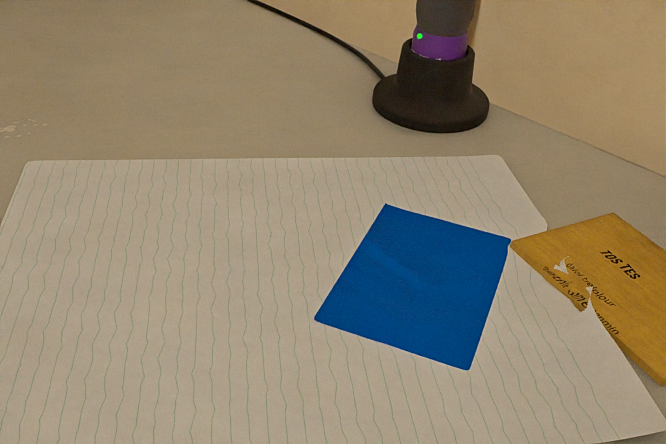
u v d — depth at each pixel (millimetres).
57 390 282
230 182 409
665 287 350
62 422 270
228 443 267
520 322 329
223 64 540
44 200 385
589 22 475
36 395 280
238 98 496
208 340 309
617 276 355
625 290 346
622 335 321
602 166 449
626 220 402
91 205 384
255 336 312
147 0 640
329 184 414
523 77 526
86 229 367
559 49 498
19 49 540
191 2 643
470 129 478
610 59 475
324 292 338
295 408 282
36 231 363
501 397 293
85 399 280
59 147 430
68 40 559
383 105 483
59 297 325
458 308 333
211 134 454
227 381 291
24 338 304
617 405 290
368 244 369
